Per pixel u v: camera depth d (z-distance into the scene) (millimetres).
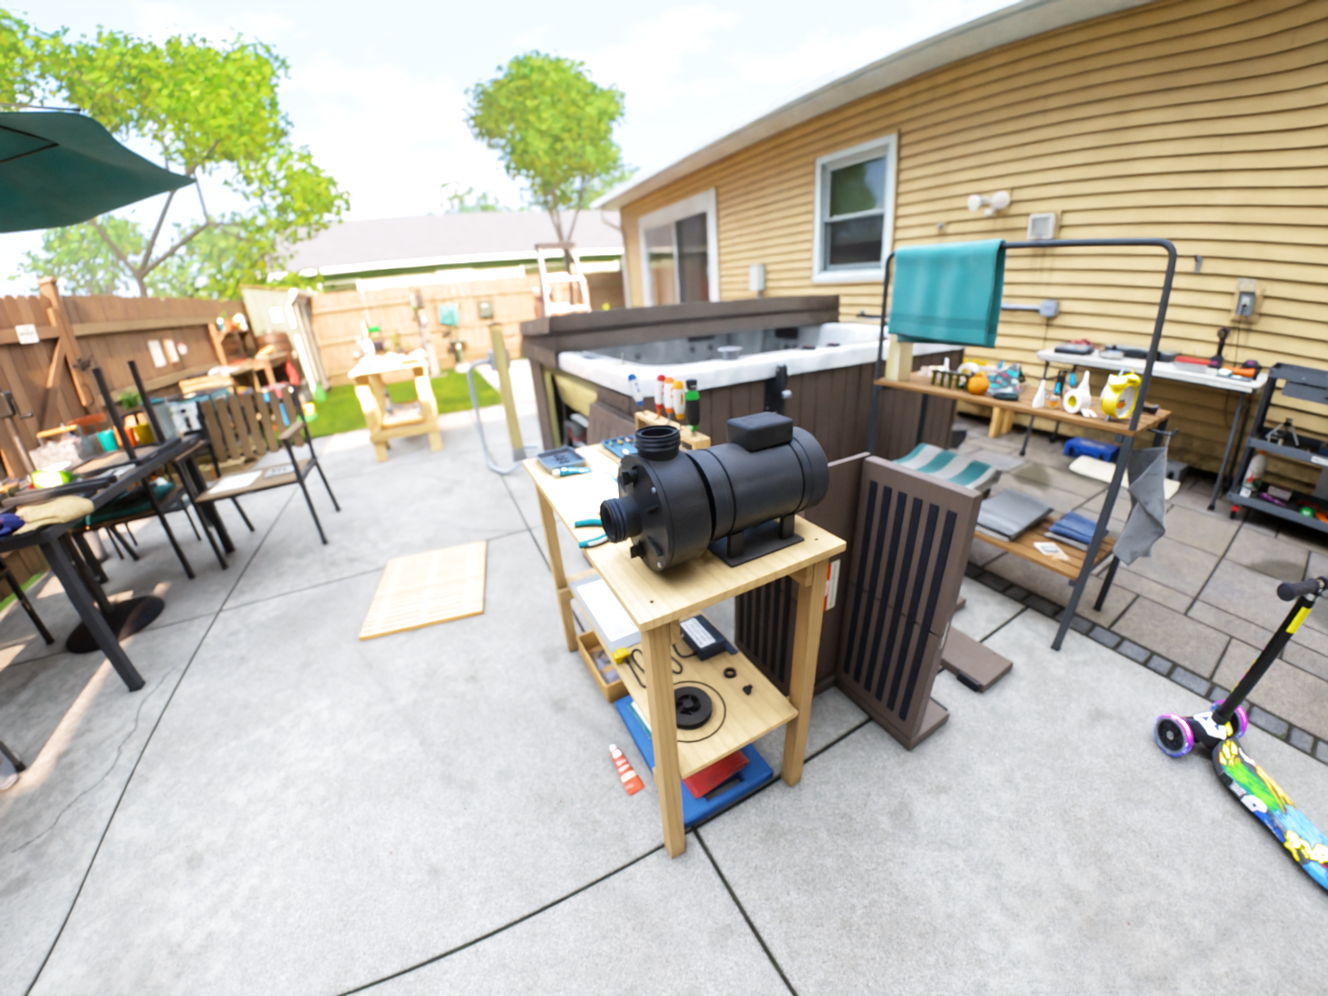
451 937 852
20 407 2358
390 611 1907
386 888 939
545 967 804
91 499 1438
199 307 5324
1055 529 1550
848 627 1308
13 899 776
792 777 1117
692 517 684
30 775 1098
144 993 667
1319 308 1791
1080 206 2788
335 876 957
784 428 791
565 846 1033
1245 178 1933
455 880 962
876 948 789
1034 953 721
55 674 1541
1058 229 2948
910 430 2449
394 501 3094
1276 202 1834
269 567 2341
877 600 1184
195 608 2000
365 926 861
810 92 3961
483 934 859
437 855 1014
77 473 1694
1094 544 1285
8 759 1078
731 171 5941
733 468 749
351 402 6923
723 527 746
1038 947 729
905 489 1030
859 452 2303
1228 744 933
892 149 3904
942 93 3367
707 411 1794
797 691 1003
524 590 2038
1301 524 1916
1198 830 837
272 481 2350
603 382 1936
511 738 1328
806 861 964
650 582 771
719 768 1158
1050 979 672
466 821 1095
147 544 2683
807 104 4206
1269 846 744
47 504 1269
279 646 1742
